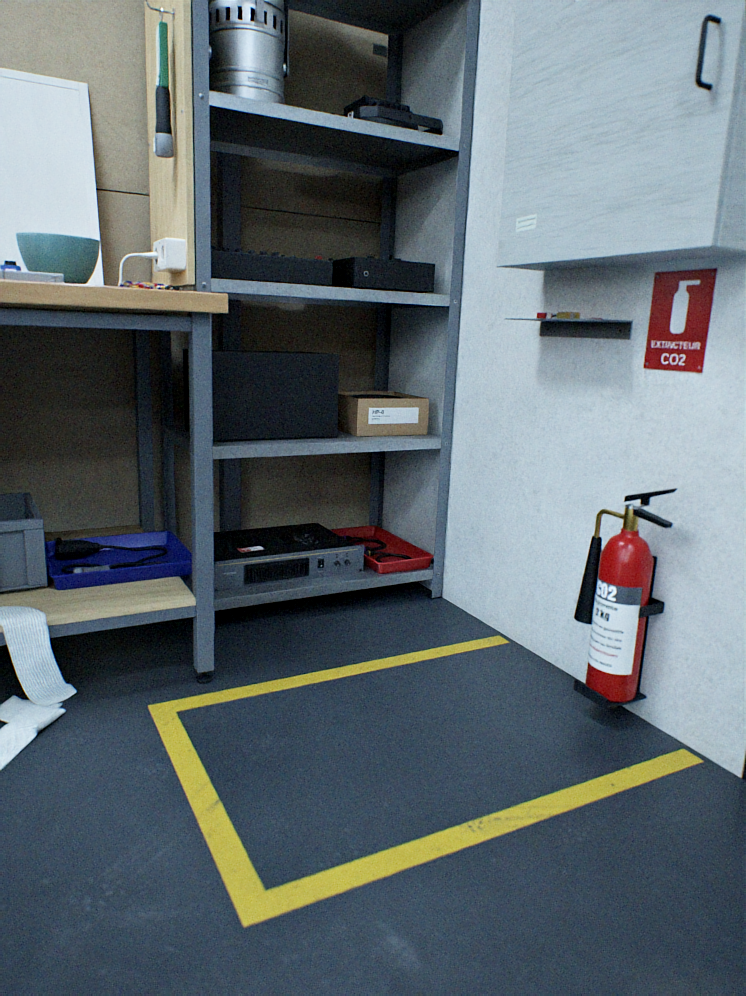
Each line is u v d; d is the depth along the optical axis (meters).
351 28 2.329
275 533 2.332
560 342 1.790
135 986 0.929
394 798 1.325
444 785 1.369
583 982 0.961
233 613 2.148
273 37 1.838
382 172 2.403
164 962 0.965
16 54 1.928
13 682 1.690
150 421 2.163
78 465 2.226
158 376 2.281
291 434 2.062
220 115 1.878
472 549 2.183
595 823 1.278
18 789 1.307
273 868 1.141
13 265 1.617
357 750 1.472
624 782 1.399
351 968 0.968
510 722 1.602
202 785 1.338
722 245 1.253
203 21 1.653
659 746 1.531
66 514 2.241
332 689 1.717
